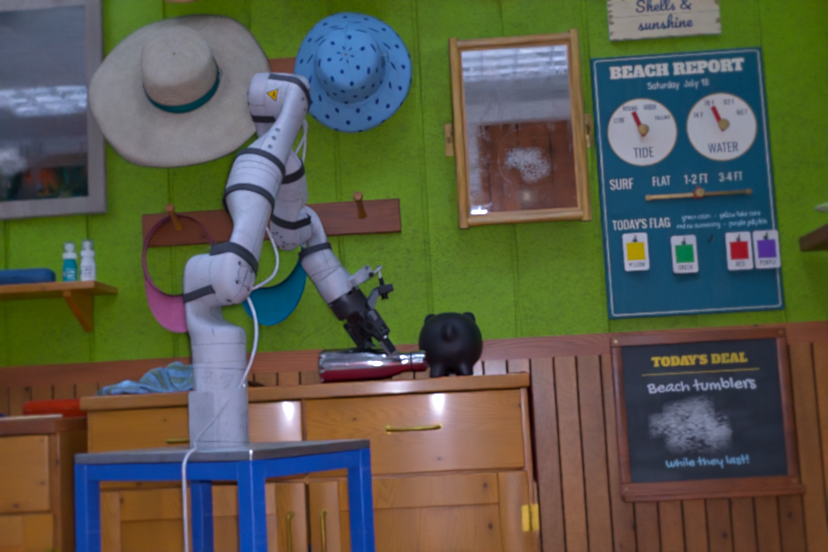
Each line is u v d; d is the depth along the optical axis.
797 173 2.697
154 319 2.756
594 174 2.734
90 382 2.750
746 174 2.685
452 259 2.727
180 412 2.335
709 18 2.730
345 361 2.399
